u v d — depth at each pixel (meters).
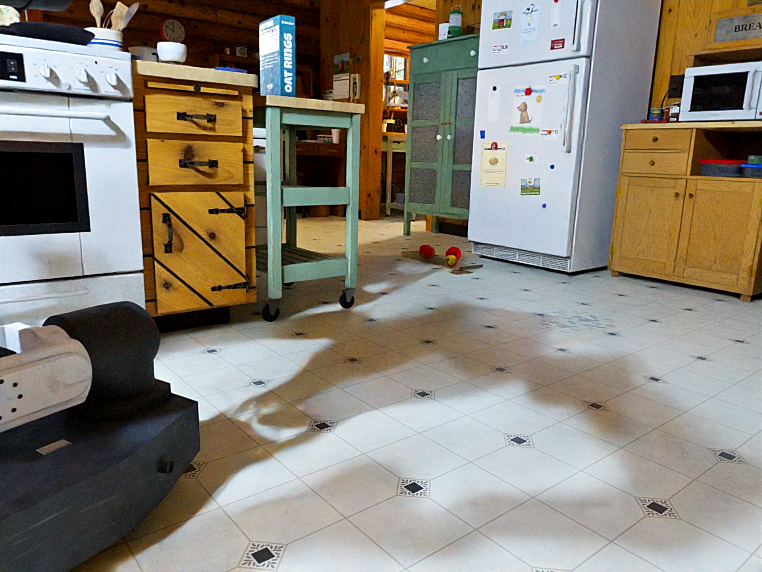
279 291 2.247
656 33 3.406
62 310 1.730
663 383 1.758
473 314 2.469
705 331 2.325
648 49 3.383
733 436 1.427
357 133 2.339
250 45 5.718
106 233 1.764
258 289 2.794
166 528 1.013
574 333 2.242
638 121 3.465
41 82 1.558
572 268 3.312
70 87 1.606
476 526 1.046
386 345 2.029
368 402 1.556
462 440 1.363
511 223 3.510
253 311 2.407
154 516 1.045
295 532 1.013
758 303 2.834
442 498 1.128
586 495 1.154
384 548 0.979
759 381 1.800
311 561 0.943
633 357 1.986
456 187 4.329
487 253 3.764
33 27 1.639
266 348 1.958
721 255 2.902
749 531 1.056
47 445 0.946
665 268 3.124
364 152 5.772
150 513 1.053
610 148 3.326
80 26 4.759
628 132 3.195
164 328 2.087
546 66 3.197
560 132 3.177
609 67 3.167
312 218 5.928
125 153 1.755
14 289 1.641
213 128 1.937
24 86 1.535
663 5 3.422
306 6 6.018
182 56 1.845
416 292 2.836
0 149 1.554
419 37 7.006
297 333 2.132
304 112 2.181
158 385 1.150
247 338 2.057
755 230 2.769
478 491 1.156
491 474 1.220
